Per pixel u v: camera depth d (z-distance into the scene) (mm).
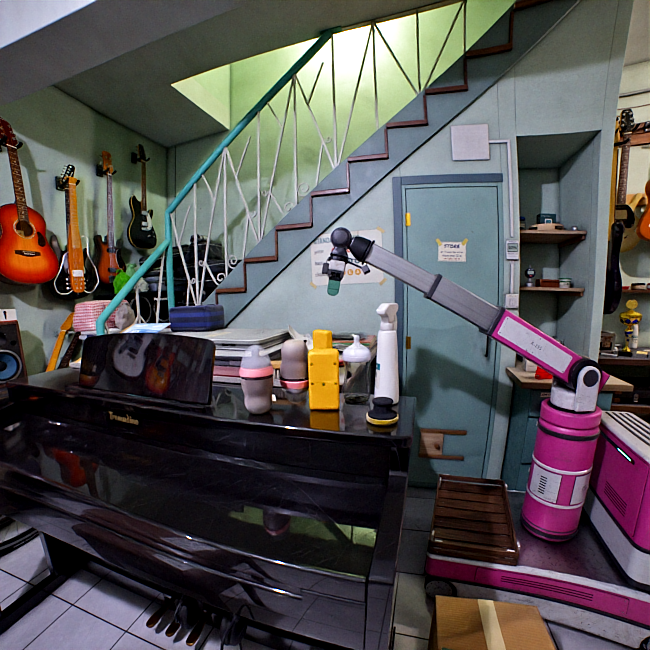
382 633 427
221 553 493
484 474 1809
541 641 715
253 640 953
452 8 2113
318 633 465
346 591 433
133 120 2448
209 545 498
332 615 448
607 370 2235
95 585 1162
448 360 1774
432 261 1712
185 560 531
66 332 2063
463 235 1640
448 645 724
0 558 1279
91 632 979
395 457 613
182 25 1156
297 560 480
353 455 644
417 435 1896
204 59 1828
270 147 2745
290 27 1616
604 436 1079
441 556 1070
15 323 1644
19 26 1176
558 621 935
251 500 621
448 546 1058
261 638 939
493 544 1077
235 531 542
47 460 743
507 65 1393
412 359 1833
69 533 645
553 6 1300
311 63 2498
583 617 902
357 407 767
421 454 1894
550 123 1402
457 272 1683
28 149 1838
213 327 1568
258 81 2662
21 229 1766
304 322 1987
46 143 1935
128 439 845
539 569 948
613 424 1062
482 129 1494
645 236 1777
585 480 994
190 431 760
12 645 944
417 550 1411
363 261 1067
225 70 2649
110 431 866
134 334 884
